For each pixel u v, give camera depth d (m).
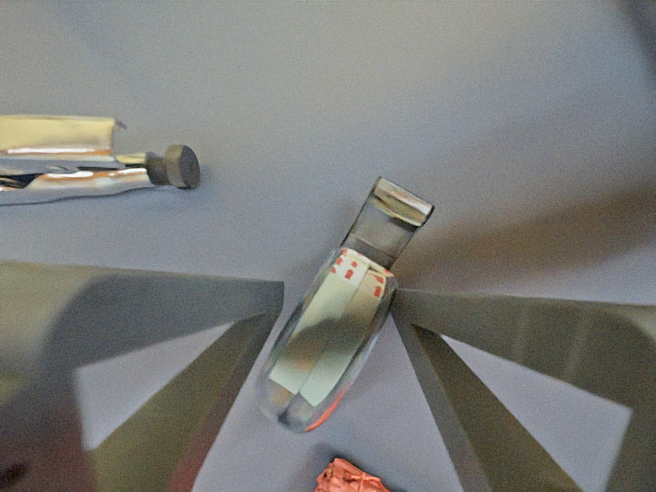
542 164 0.158
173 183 0.142
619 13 0.169
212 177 0.160
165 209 0.158
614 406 0.142
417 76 0.166
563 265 0.151
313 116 0.164
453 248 0.153
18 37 0.173
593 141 0.159
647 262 0.151
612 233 0.153
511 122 0.161
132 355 0.148
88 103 0.166
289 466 0.141
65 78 0.169
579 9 0.170
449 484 0.139
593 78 0.164
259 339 0.081
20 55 0.171
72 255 0.155
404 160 0.159
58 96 0.167
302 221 0.156
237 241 0.155
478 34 0.169
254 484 0.140
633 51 0.166
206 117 0.164
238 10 0.173
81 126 0.113
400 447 0.141
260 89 0.166
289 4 0.173
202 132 0.163
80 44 0.171
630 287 0.149
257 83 0.167
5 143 0.108
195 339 0.149
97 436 0.144
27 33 0.173
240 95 0.166
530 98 0.163
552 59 0.166
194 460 0.052
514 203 0.156
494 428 0.055
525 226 0.154
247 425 0.143
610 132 0.160
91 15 0.174
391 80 0.166
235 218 0.157
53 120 0.111
